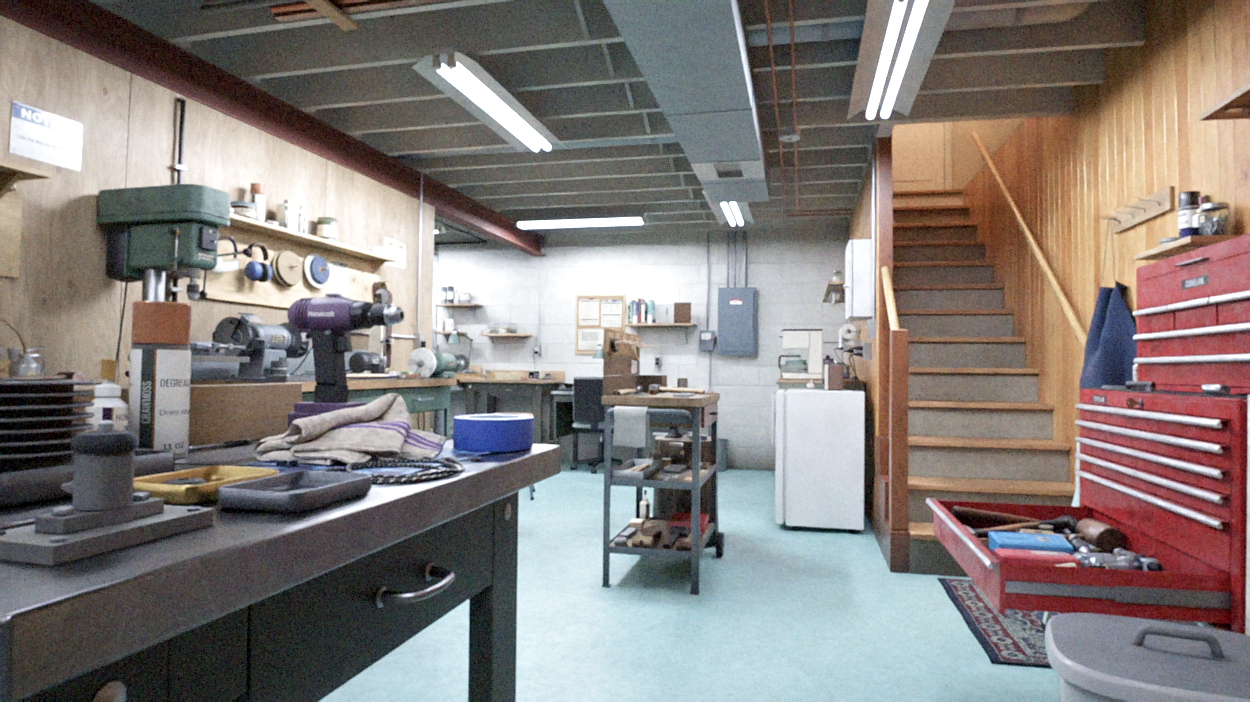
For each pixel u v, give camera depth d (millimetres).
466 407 6946
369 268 4339
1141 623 1305
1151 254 2453
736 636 2537
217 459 879
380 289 4124
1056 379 3857
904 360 3407
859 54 2858
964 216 5913
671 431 3988
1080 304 3525
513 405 7424
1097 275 3318
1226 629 1419
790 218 6329
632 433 2973
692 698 2051
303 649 598
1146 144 2832
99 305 2659
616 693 2077
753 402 6872
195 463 813
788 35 2950
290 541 514
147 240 2582
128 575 393
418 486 706
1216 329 1657
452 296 7509
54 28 2523
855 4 2694
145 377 852
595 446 7212
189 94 3114
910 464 3832
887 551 3476
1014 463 3716
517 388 6833
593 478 6154
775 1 2762
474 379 6882
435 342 7624
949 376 4269
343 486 617
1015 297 4614
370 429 886
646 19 2316
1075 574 1489
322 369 1122
